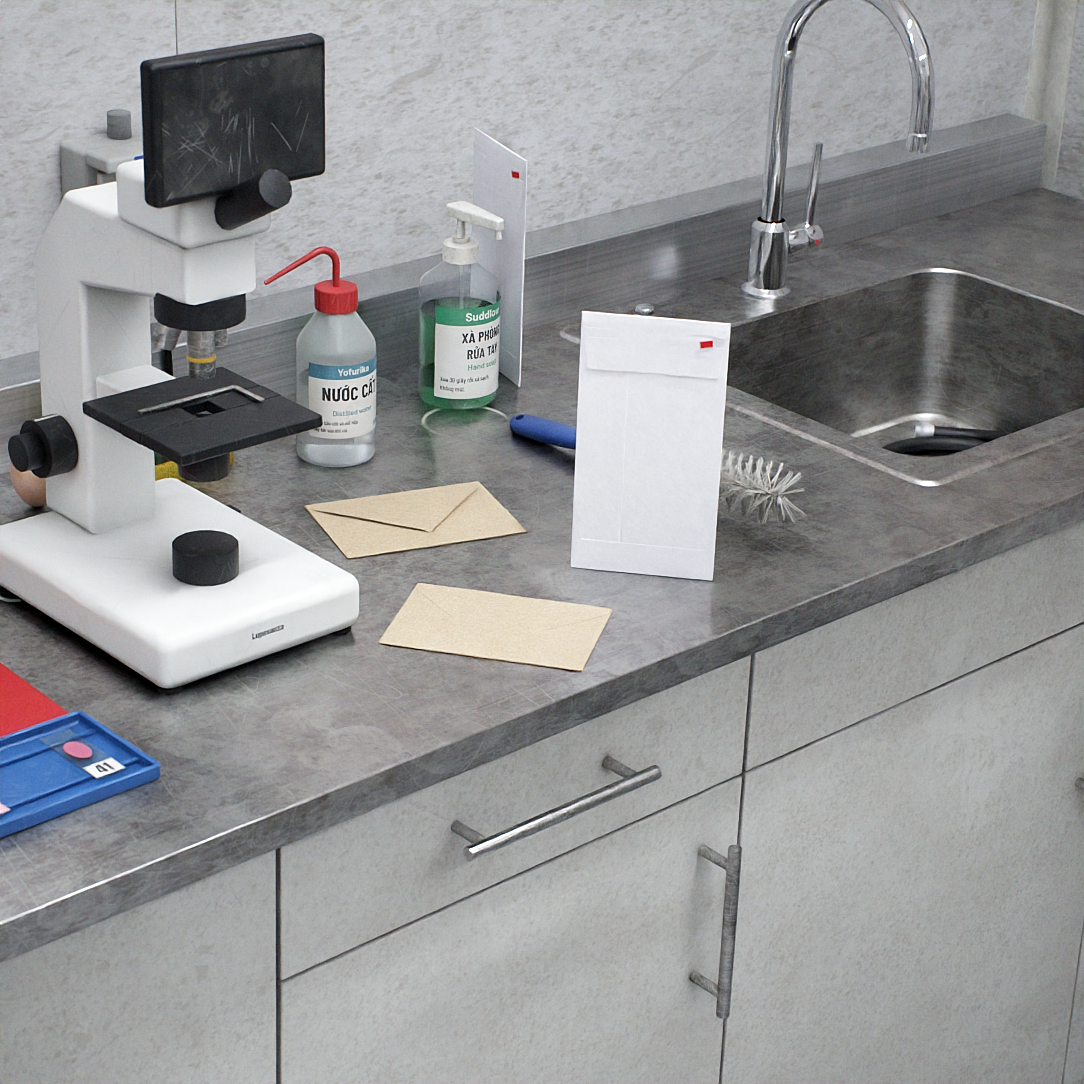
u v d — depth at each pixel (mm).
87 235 1993
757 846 2304
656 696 2135
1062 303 2855
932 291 2956
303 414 1993
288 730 1932
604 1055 2253
